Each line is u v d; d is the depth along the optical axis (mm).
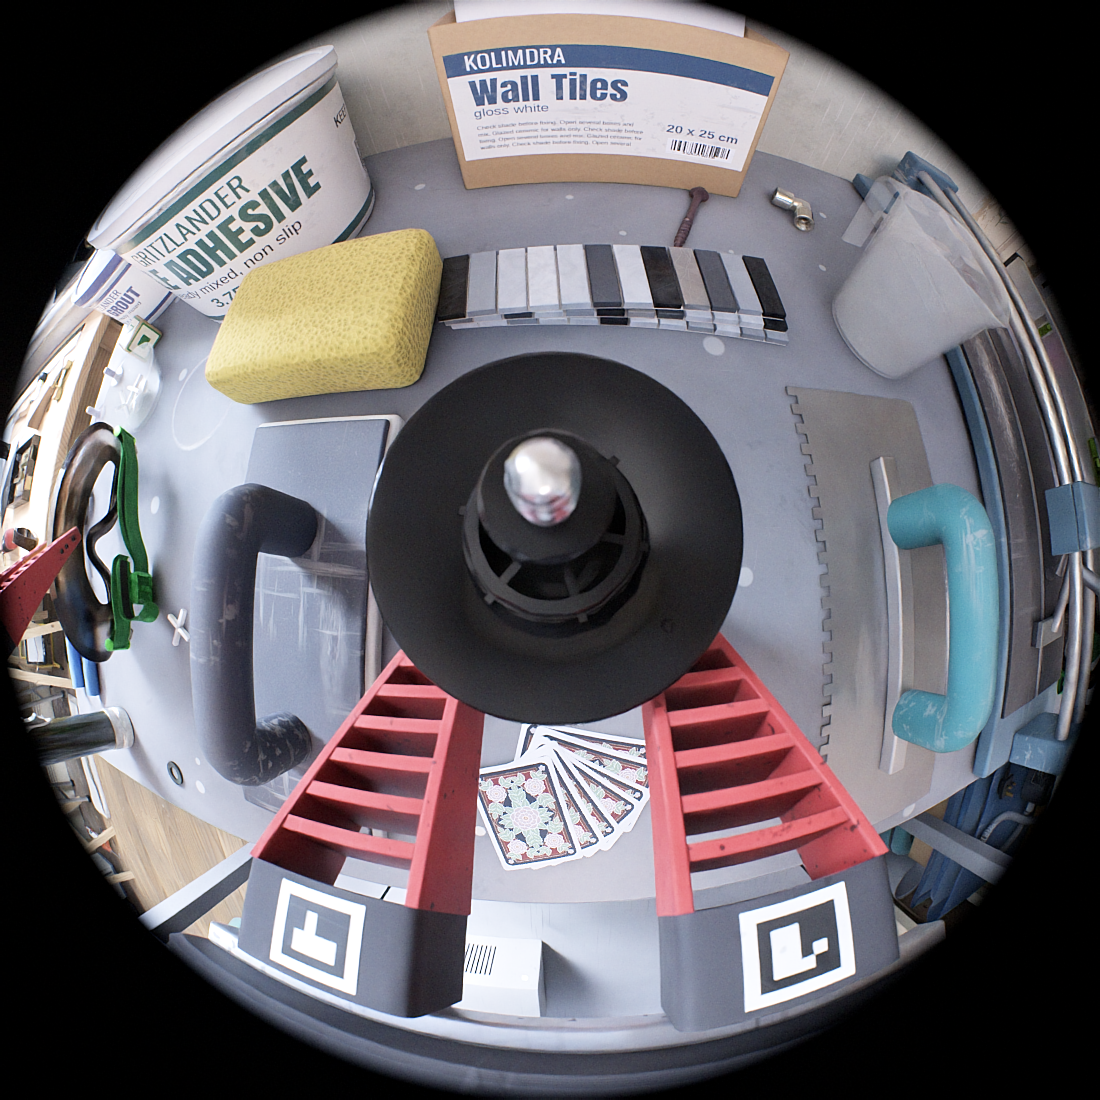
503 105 159
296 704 179
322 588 186
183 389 226
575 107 162
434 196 238
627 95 149
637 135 184
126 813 880
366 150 266
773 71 101
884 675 186
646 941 633
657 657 73
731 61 104
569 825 183
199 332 233
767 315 201
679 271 202
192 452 218
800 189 236
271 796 172
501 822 184
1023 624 159
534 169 221
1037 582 162
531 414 81
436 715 88
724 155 190
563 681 74
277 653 182
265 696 180
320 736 177
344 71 153
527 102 157
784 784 56
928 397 209
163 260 129
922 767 176
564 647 76
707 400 210
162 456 219
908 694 166
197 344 231
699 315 205
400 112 226
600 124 177
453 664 74
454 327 218
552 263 204
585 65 126
